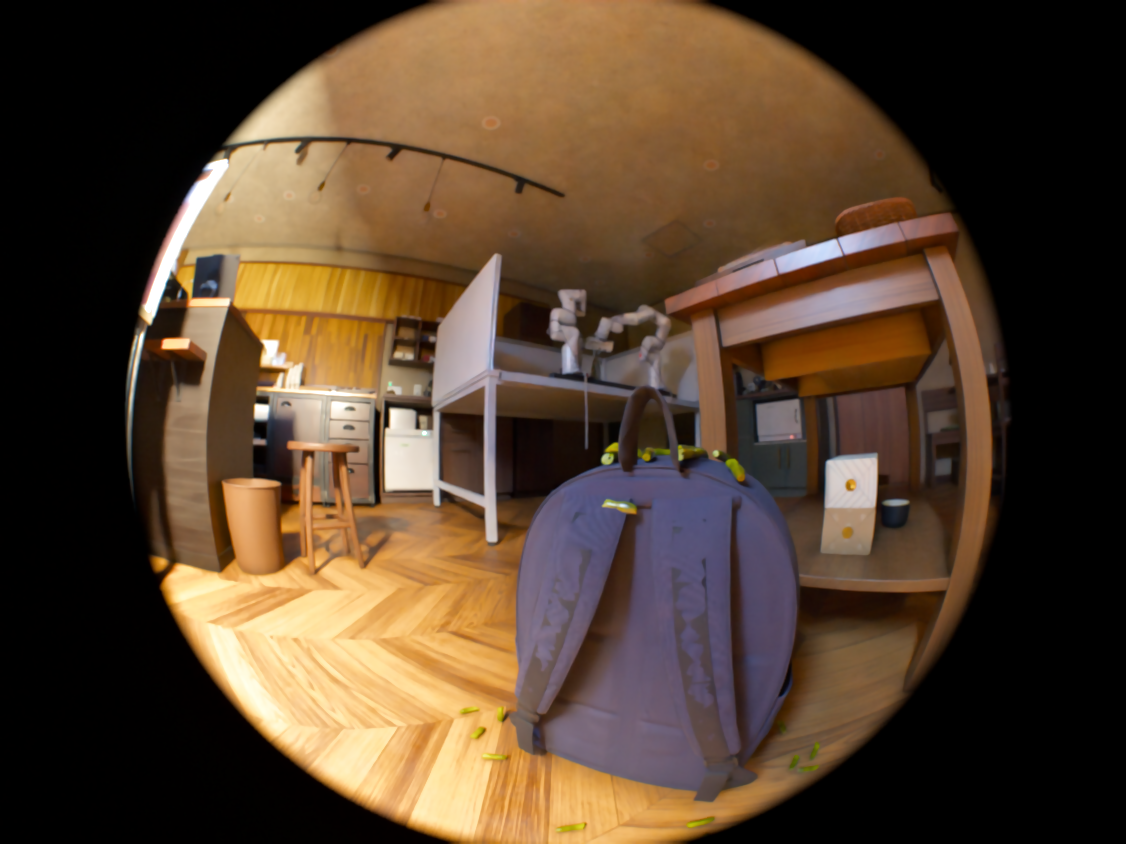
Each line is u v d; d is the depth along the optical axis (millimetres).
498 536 1547
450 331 2078
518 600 300
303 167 1197
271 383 1980
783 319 444
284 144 872
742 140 1340
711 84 931
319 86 567
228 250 1526
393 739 223
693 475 224
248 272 1748
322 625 473
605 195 2171
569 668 217
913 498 566
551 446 3172
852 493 405
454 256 2975
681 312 586
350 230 2172
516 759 238
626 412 242
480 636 596
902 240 206
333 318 2374
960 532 148
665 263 3185
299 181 1314
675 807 126
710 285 514
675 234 2639
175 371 381
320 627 461
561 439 3808
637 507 245
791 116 951
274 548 658
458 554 1208
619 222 2530
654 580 203
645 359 2239
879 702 138
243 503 577
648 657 220
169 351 328
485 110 1249
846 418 2237
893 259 253
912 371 499
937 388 1321
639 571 238
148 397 304
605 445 3370
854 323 504
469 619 674
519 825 110
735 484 207
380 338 2660
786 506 1831
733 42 538
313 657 345
